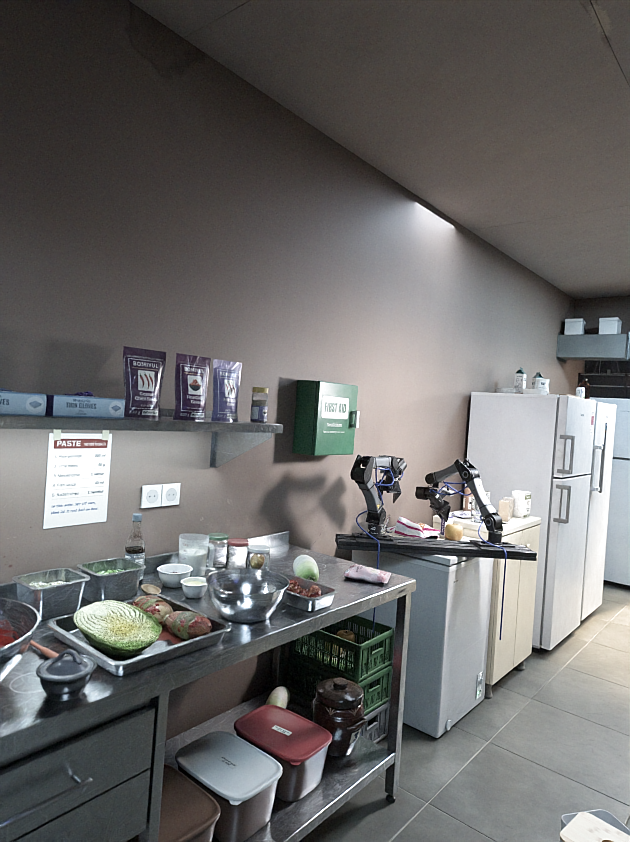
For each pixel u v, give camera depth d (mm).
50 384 1844
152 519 2174
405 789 2377
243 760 1902
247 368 2501
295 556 2516
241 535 2539
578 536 4147
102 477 2002
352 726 2185
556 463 3788
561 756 2700
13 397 1454
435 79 2292
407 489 3637
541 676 3521
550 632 3785
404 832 2139
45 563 1871
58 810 1204
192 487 2311
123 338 2032
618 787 2509
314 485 2912
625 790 2494
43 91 1777
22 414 1474
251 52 2201
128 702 1297
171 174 2143
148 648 1500
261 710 2213
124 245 2013
